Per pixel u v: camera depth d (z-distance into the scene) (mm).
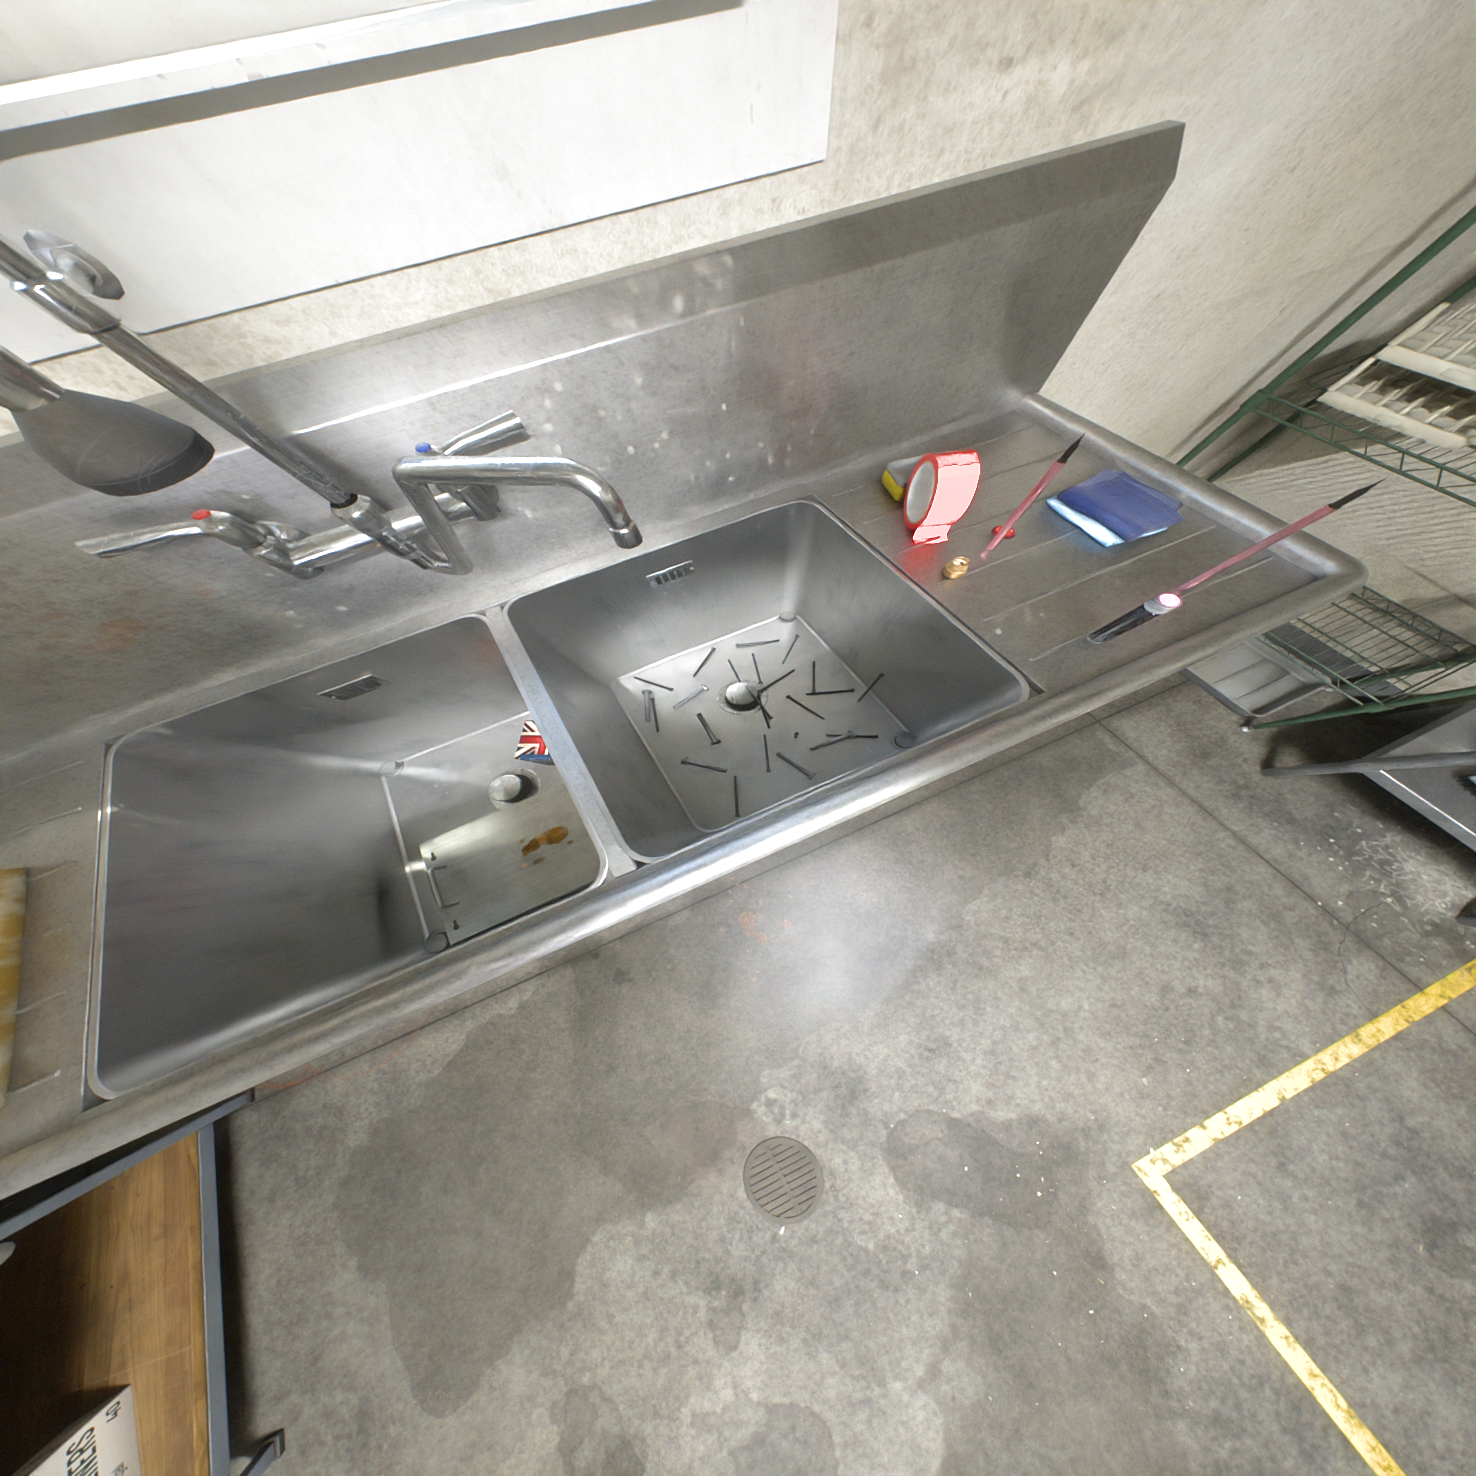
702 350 355
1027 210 360
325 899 538
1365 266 666
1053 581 458
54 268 206
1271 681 1288
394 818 710
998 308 432
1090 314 531
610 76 234
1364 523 1037
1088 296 463
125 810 426
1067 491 478
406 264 267
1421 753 955
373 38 193
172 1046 358
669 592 614
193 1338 771
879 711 735
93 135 194
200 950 410
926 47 273
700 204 298
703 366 367
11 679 376
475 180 248
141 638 389
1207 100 365
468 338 298
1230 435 1085
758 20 236
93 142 195
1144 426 857
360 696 550
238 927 446
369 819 669
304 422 296
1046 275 419
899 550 493
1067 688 402
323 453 315
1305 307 702
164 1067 341
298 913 502
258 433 268
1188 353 689
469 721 728
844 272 344
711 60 242
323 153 220
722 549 572
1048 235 383
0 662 359
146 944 382
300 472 294
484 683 638
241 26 215
